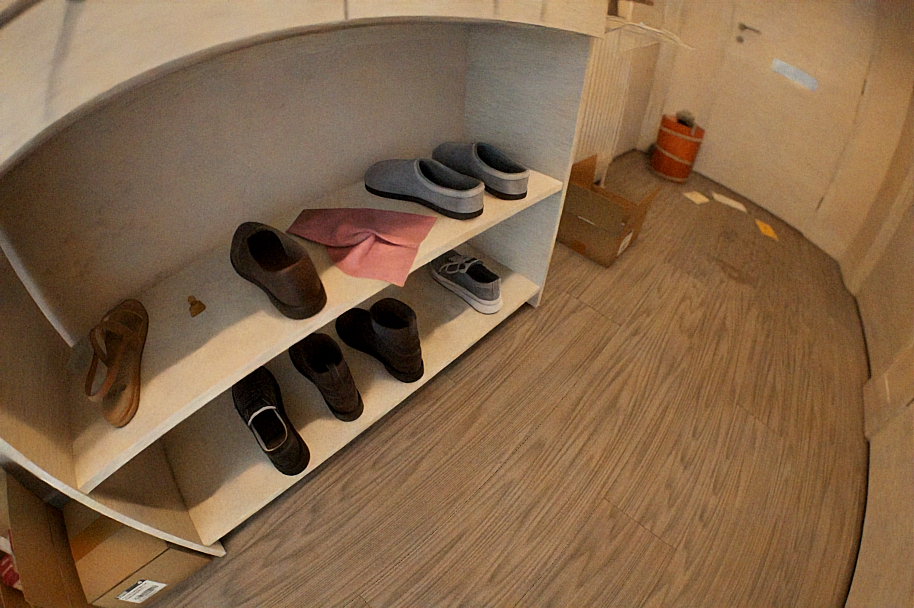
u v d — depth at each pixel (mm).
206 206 445
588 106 939
